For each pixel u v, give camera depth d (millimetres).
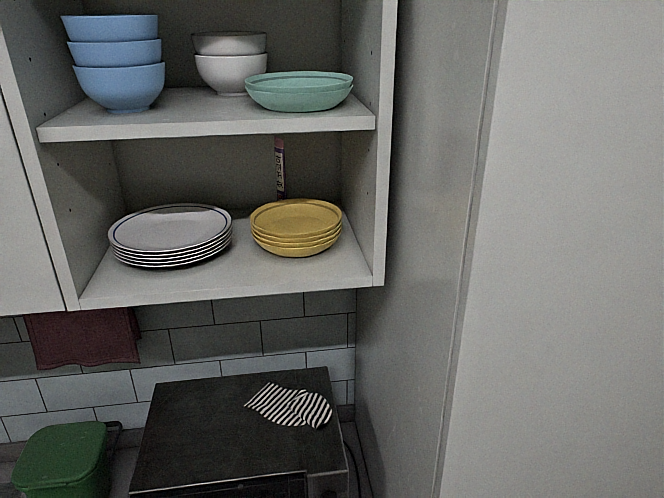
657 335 549
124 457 1179
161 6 797
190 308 1069
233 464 886
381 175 661
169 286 707
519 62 390
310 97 626
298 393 1034
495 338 516
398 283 740
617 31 391
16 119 565
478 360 526
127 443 1200
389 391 852
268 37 841
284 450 913
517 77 395
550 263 483
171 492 840
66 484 937
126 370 1117
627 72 407
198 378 1156
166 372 1135
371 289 944
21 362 1067
